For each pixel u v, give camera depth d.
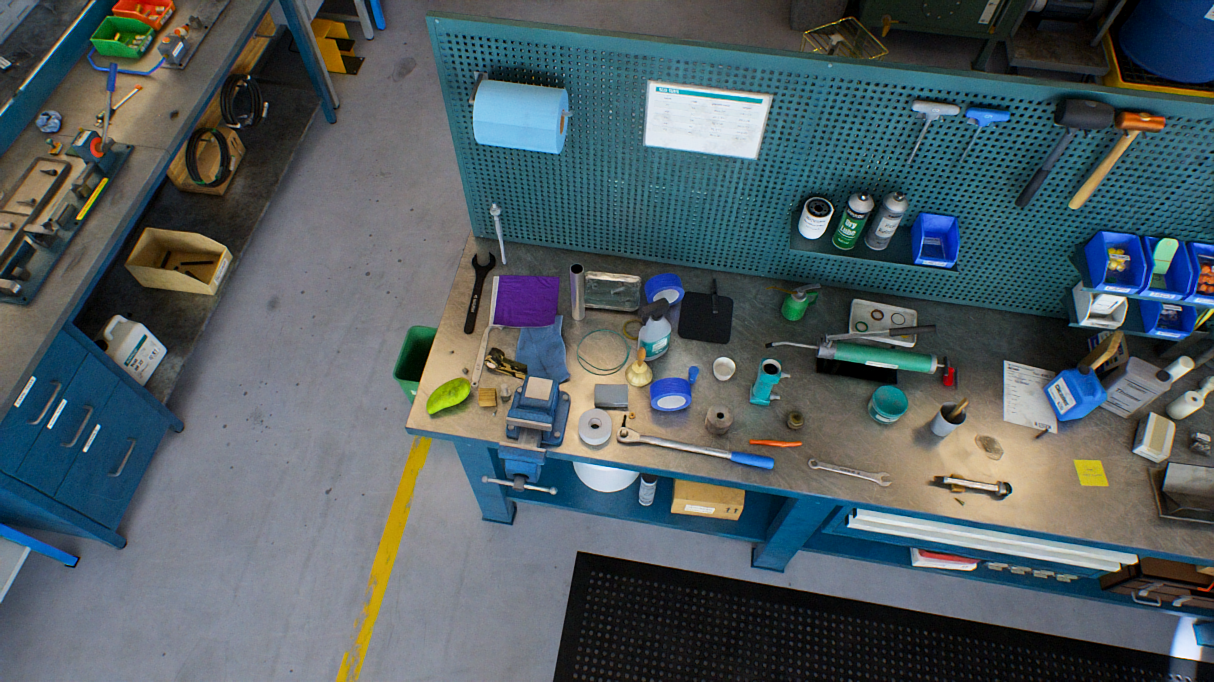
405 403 3.248
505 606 2.813
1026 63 4.145
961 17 4.071
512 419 2.061
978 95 1.764
